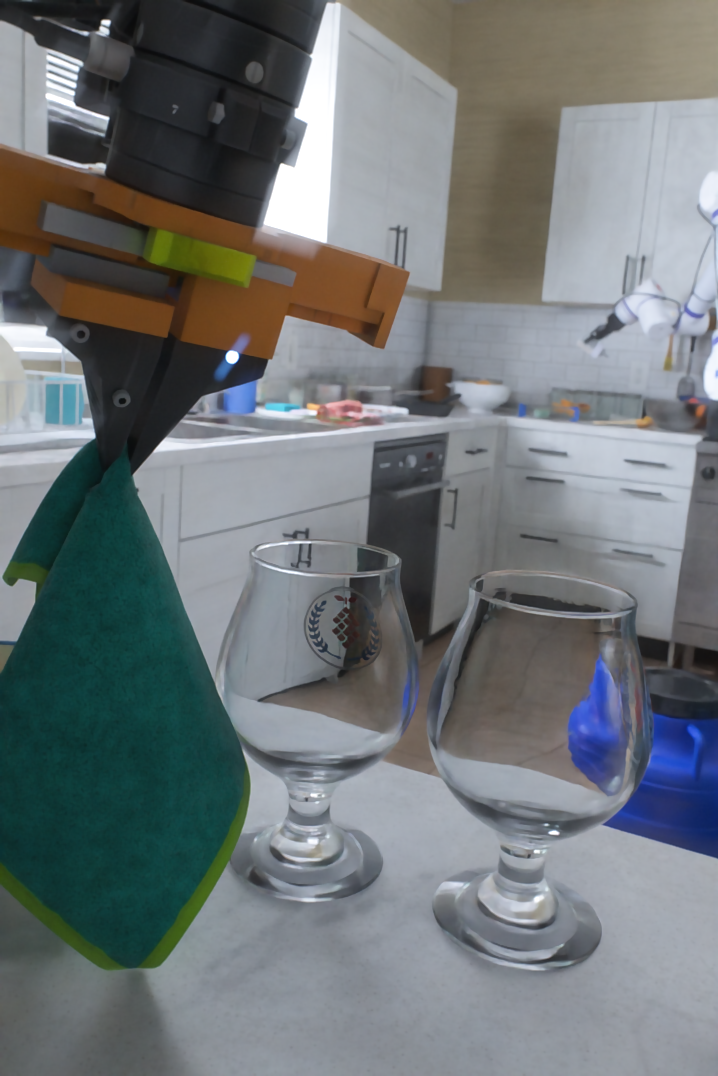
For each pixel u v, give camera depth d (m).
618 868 0.450
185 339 0.324
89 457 0.357
